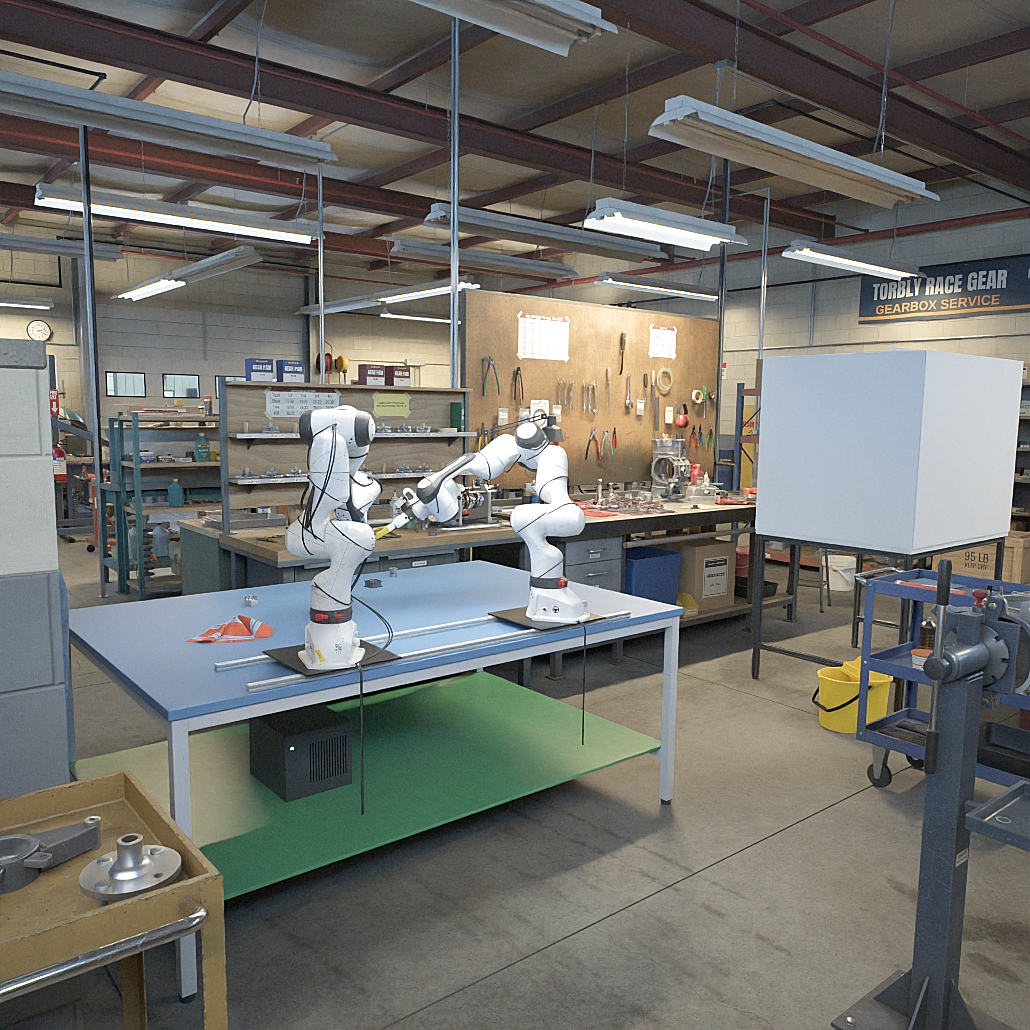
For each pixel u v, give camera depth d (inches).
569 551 192.36
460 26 247.83
